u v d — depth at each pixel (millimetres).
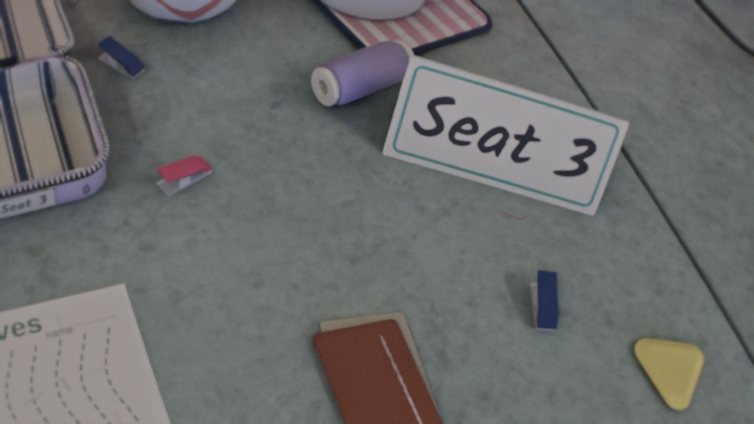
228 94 446
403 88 426
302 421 334
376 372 352
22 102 409
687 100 531
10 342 326
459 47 513
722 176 488
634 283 417
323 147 435
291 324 363
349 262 391
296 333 360
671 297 416
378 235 404
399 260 397
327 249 393
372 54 451
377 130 451
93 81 433
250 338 354
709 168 490
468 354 371
